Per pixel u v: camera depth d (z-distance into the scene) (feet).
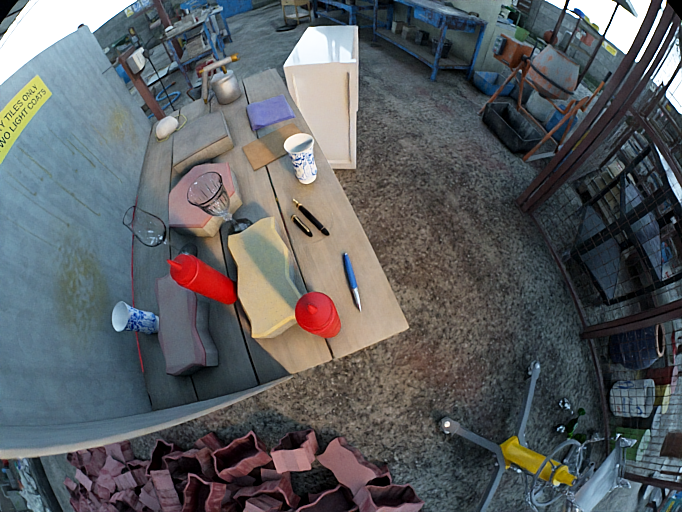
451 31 5.927
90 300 1.104
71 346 0.798
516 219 4.625
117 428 0.288
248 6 13.989
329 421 3.526
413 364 3.789
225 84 2.169
